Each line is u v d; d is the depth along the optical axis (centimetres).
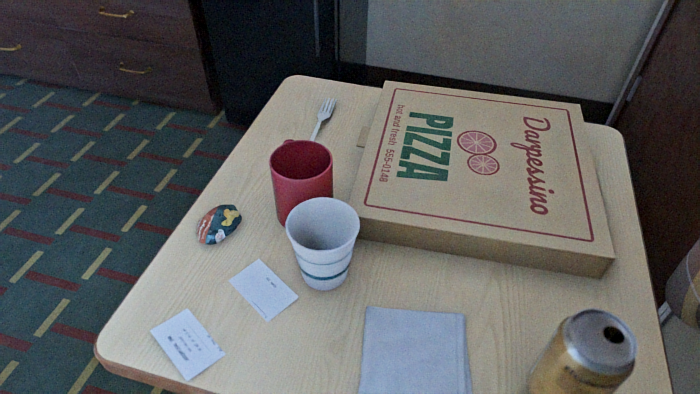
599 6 175.6
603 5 175.0
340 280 57.6
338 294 57.8
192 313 55.7
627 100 182.7
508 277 59.9
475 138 72.7
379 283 59.0
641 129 165.5
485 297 57.8
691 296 58.4
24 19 195.7
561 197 63.8
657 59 164.4
